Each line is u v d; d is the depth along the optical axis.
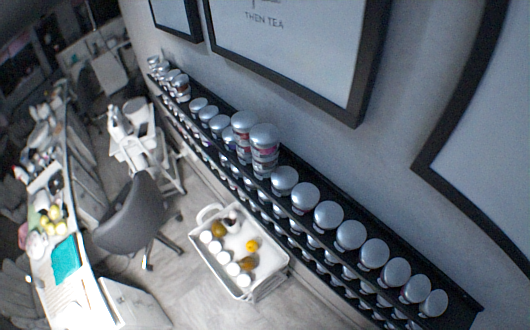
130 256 1.108
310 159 0.480
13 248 1.268
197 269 1.471
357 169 0.381
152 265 1.467
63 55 2.215
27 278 0.502
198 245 1.075
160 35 0.755
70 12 3.990
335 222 0.386
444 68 0.173
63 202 0.950
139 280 1.378
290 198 0.464
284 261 1.024
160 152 1.651
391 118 0.268
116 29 2.713
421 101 0.219
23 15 1.429
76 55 2.369
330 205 0.407
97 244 0.896
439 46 0.163
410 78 0.214
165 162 1.511
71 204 0.946
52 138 1.328
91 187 1.478
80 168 1.430
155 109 2.455
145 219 1.060
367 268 0.344
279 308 1.300
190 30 0.485
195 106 0.596
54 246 0.741
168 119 0.997
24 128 1.734
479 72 0.127
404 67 0.212
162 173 1.654
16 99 3.624
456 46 0.148
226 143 0.523
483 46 0.110
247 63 0.398
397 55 0.210
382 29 0.187
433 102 0.207
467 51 0.141
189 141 0.892
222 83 0.585
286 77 0.348
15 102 3.630
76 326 0.494
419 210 0.309
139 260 1.482
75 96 2.258
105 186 1.916
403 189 0.317
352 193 0.432
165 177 1.683
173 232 1.649
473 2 0.104
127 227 0.925
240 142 0.455
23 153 1.447
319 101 0.321
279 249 1.012
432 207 0.284
